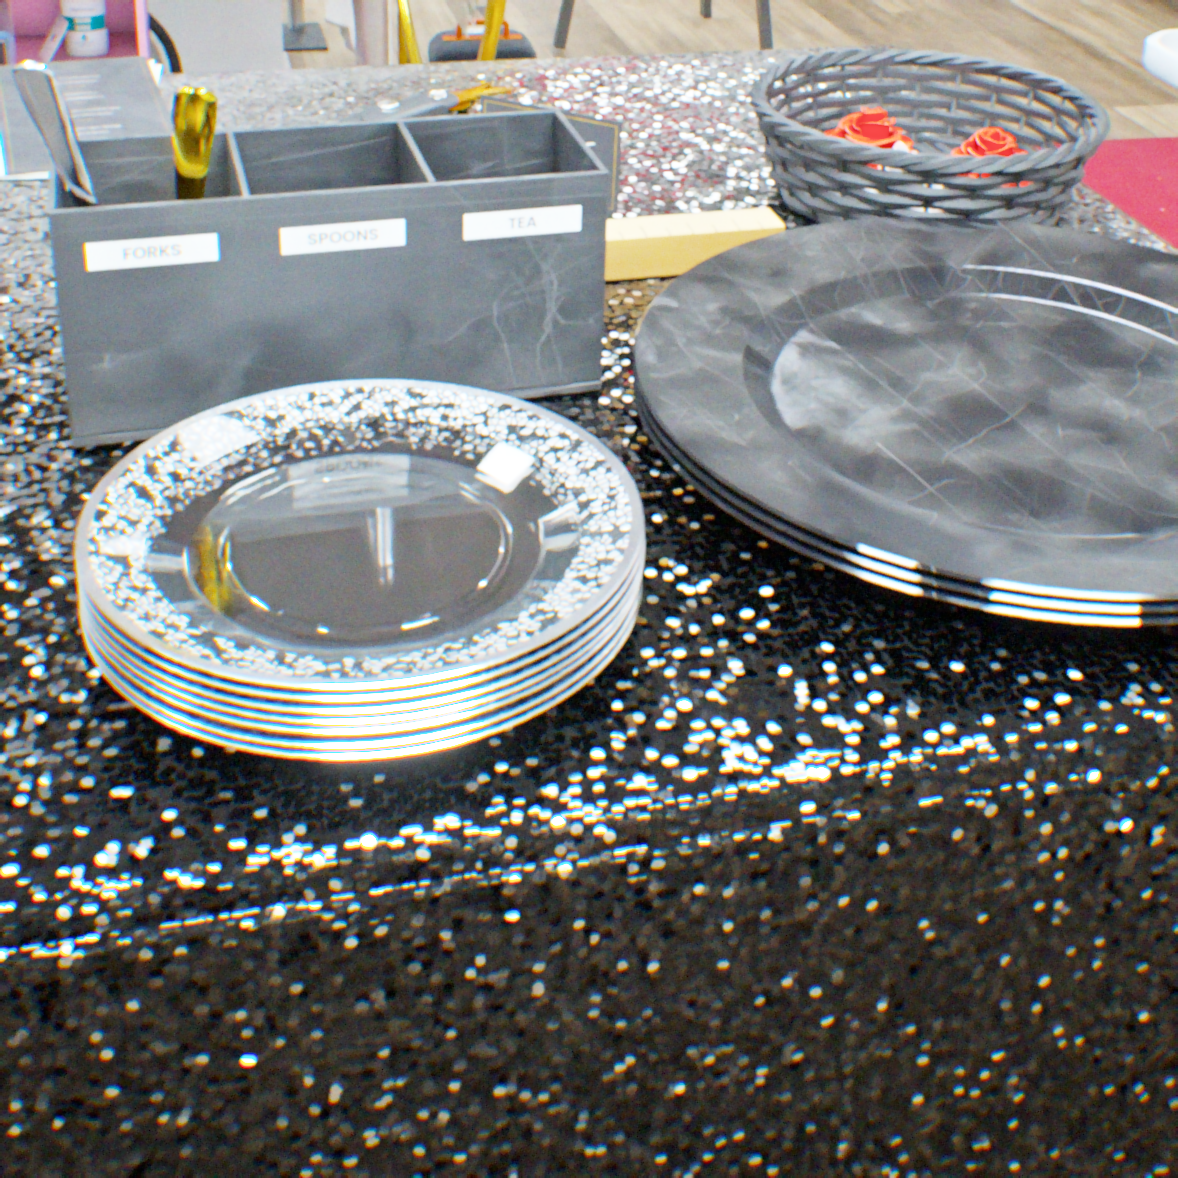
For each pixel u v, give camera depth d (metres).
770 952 0.557
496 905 0.518
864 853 0.551
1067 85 1.017
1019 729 0.560
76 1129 0.509
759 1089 0.581
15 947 0.478
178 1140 0.521
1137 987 0.613
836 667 0.586
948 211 0.913
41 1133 0.506
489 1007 0.533
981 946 0.582
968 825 0.558
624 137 1.080
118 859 0.490
